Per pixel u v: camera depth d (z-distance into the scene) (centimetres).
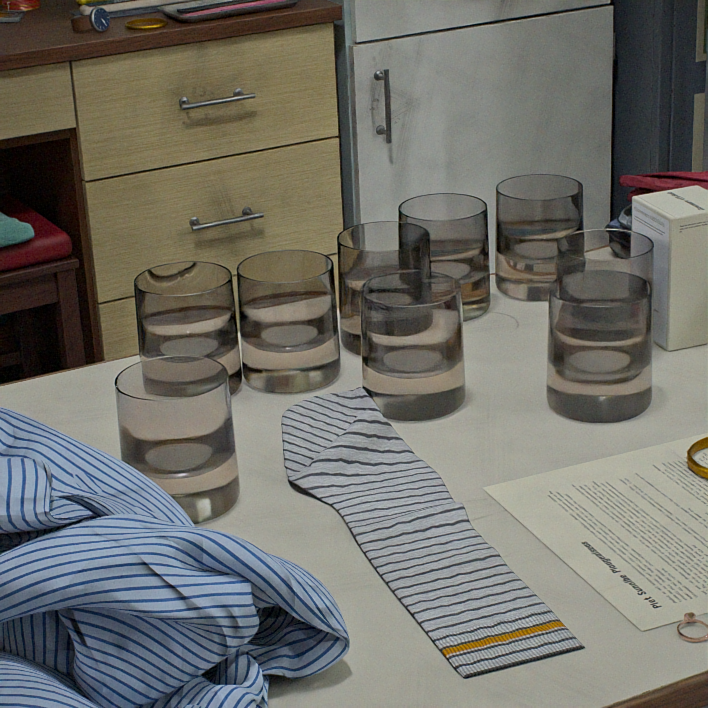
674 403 130.8
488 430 127.8
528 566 108.9
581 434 126.5
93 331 282.5
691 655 98.7
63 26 273.6
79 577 89.5
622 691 95.7
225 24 271.5
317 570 109.7
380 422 122.5
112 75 267.2
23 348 300.7
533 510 115.7
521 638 100.8
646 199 139.9
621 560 109.0
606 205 320.9
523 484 119.3
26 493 92.4
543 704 94.9
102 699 91.6
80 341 278.3
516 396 133.3
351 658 100.0
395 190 298.2
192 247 283.7
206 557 93.6
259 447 126.8
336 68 291.7
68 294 274.5
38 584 89.5
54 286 273.6
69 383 139.6
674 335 139.6
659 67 304.8
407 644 101.1
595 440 125.4
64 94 264.6
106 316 280.6
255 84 279.0
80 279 281.9
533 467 121.8
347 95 290.1
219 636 92.1
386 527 113.3
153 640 92.4
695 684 96.4
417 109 294.8
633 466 121.1
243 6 278.4
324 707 95.5
